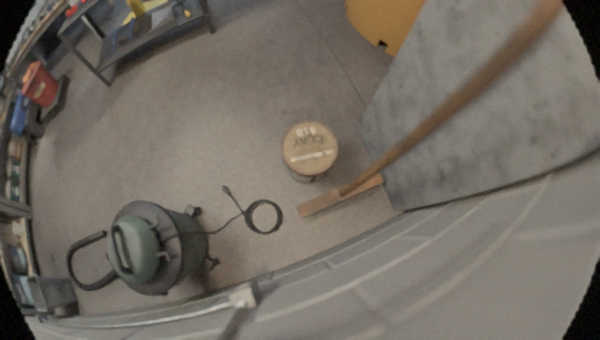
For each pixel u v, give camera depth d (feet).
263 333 1.006
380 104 2.679
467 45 1.145
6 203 1.828
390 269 1.263
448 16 1.160
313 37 4.252
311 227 3.339
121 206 3.300
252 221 3.310
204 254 2.915
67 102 3.867
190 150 3.586
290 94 3.878
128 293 2.912
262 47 4.152
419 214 2.524
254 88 3.897
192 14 3.706
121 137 3.624
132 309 2.755
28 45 1.943
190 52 4.126
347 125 3.758
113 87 3.929
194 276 3.088
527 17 0.278
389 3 3.139
